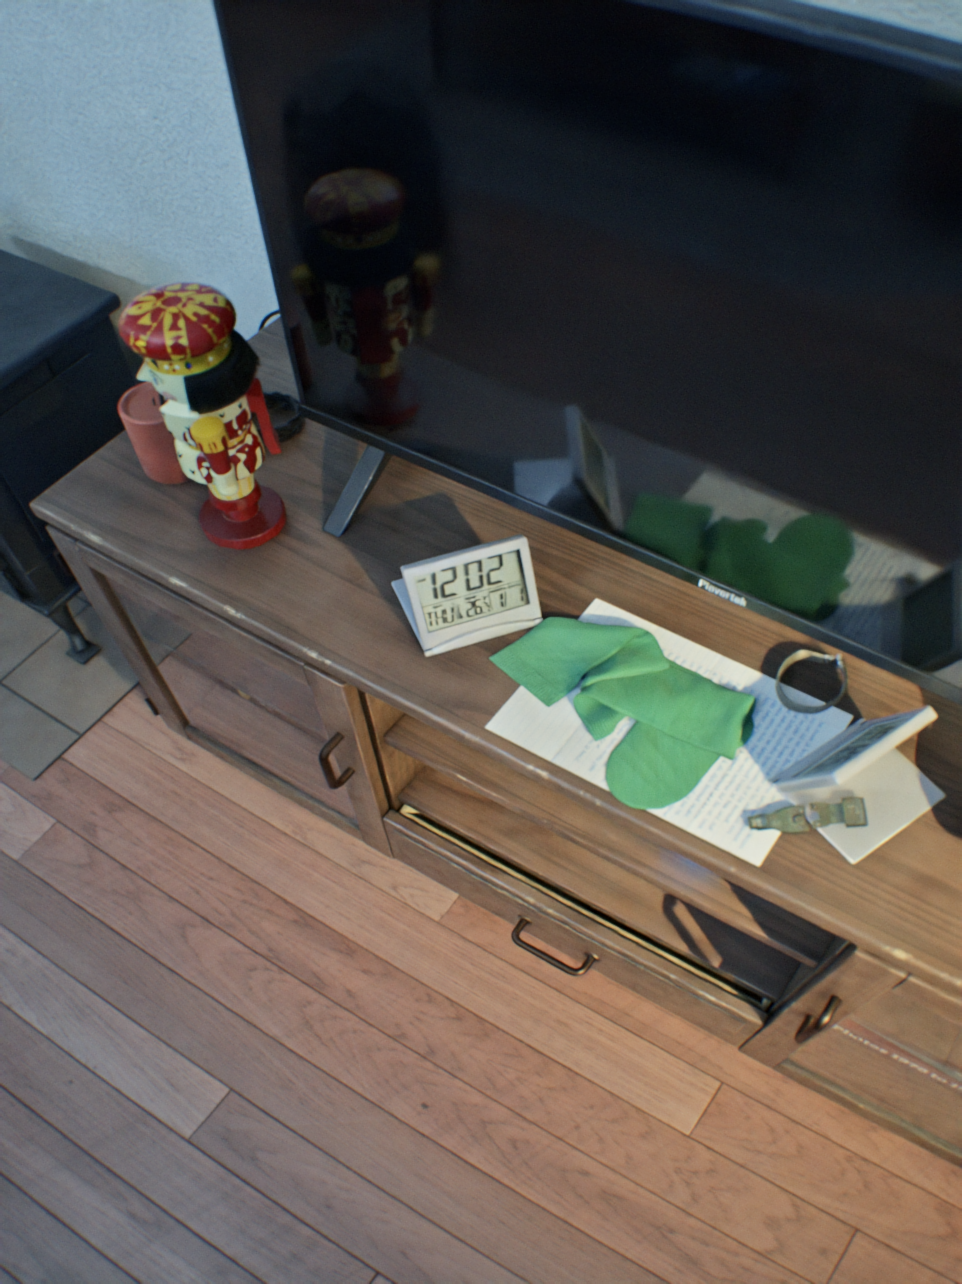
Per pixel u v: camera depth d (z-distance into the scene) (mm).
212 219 1268
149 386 1047
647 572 1013
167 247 1367
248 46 705
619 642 940
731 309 668
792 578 844
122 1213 1179
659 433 798
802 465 742
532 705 925
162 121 1170
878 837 841
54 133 1298
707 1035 1306
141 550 1038
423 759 1098
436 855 1237
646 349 737
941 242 551
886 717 870
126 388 1451
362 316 881
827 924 808
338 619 983
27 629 1701
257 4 670
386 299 847
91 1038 1308
